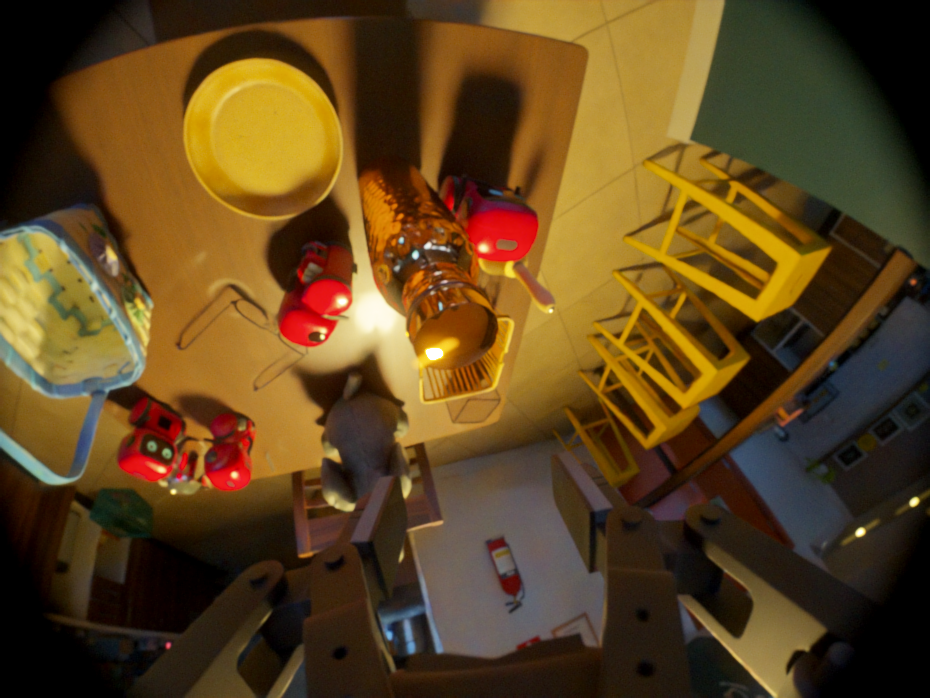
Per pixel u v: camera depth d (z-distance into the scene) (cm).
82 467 18.8
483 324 15.4
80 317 26.2
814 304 226.3
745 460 289.3
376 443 49.1
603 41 81.5
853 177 55.5
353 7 35.4
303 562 391.7
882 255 163.6
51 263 21.7
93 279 18.3
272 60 19.3
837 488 235.7
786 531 231.6
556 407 267.8
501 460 293.3
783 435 277.5
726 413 331.9
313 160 27.9
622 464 301.7
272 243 32.6
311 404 54.0
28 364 19.2
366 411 50.4
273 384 47.6
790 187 161.1
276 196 28.9
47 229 14.3
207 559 292.0
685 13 76.6
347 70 23.5
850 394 228.9
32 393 90.8
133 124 19.1
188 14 27.4
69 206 20.3
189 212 26.7
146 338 26.7
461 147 32.1
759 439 303.9
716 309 244.9
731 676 123.5
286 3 31.9
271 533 279.9
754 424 108.2
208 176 24.1
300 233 33.0
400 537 9.9
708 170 133.2
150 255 27.7
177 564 238.5
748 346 294.2
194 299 33.3
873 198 52.1
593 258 153.8
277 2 31.4
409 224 17.5
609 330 207.6
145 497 173.7
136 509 176.0
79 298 25.6
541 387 232.4
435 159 32.3
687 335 134.2
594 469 10.0
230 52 19.0
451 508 251.4
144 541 199.6
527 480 284.0
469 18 69.6
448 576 212.0
